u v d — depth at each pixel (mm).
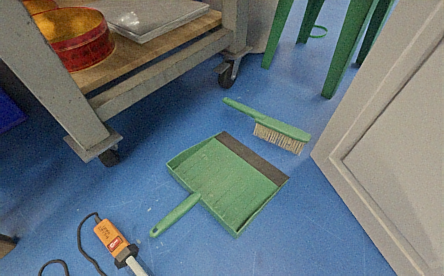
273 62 903
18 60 290
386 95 349
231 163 578
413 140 321
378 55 339
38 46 298
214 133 653
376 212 428
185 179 501
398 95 325
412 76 306
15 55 285
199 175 557
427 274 358
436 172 302
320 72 852
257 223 480
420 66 293
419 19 276
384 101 355
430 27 272
